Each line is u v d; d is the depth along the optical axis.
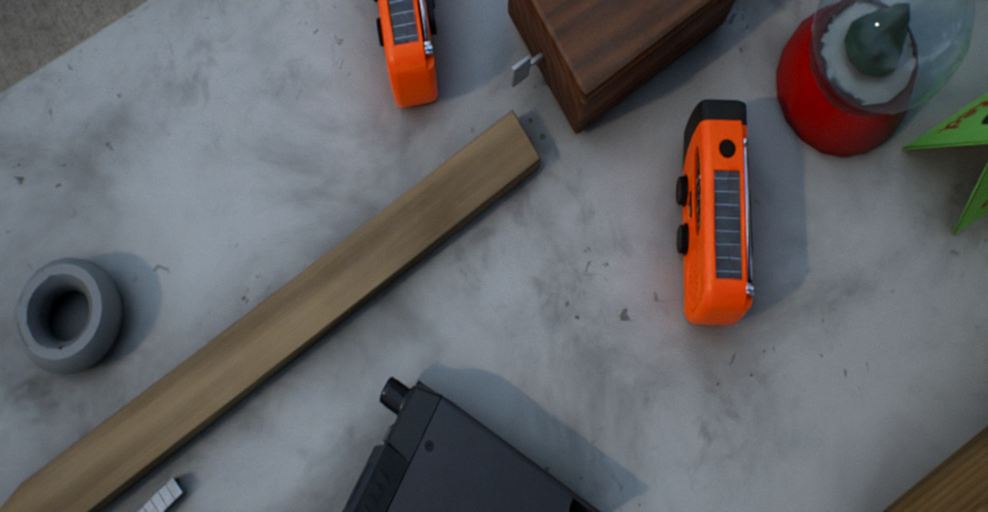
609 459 0.601
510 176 0.620
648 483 0.598
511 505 0.556
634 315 0.621
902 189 0.641
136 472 0.577
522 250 0.629
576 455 0.601
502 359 0.613
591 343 0.616
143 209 0.631
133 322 0.615
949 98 0.655
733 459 0.602
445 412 0.566
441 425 0.564
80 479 0.576
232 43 0.657
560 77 0.608
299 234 0.629
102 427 0.583
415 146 0.643
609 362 0.614
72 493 0.574
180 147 0.641
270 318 0.598
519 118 0.649
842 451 0.604
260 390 0.607
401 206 0.615
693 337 0.618
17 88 0.648
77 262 0.597
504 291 0.623
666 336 0.618
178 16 0.661
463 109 0.650
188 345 0.613
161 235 0.628
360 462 0.598
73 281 0.596
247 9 0.663
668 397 0.610
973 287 0.628
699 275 0.576
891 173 0.643
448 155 0.642
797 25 0.665
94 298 0.590
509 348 0.615
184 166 0.638
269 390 0.607
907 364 0.616
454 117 0.648
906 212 0.638
